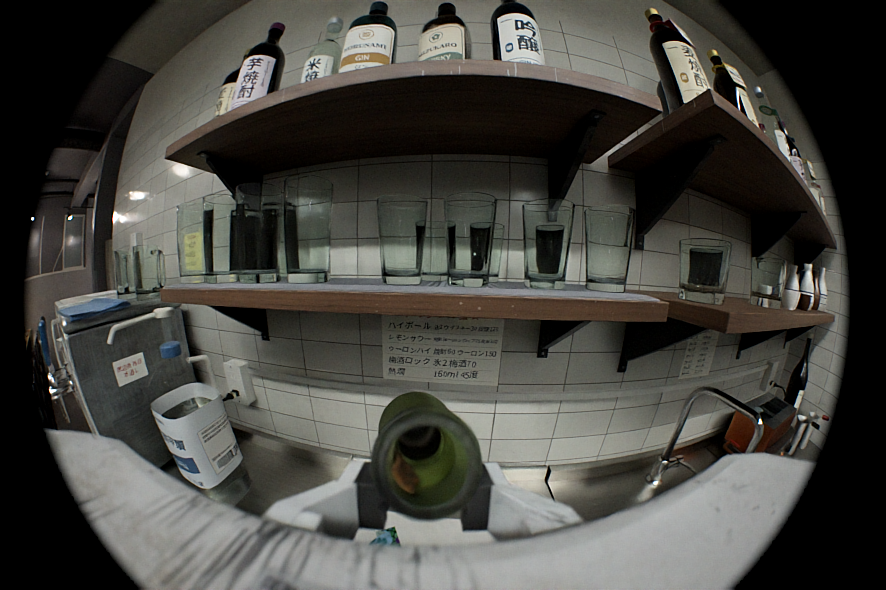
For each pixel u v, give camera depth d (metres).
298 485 0.430
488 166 0.392
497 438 0.481
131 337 0.303
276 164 0.381
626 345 0.409
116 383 0.245
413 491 0.051
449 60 0.190
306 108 0.232
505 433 0.478
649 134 0.239
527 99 0.222
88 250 1.427
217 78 0.386
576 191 0.384
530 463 0.487
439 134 0.320
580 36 0.311
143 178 0.460
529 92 0.209
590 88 0.181
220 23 0.334
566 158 0.310
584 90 0.185
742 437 0.304
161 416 0.242
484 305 0.231
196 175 0.441
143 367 0.329
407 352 0.462
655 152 0.265
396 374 0.473
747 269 0.352
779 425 0.193
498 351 0.446
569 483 0.450
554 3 0.293
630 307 0.217
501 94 0.220
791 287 0.250
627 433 0.455
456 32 0.232
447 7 0.243
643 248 0.379
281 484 0.421
